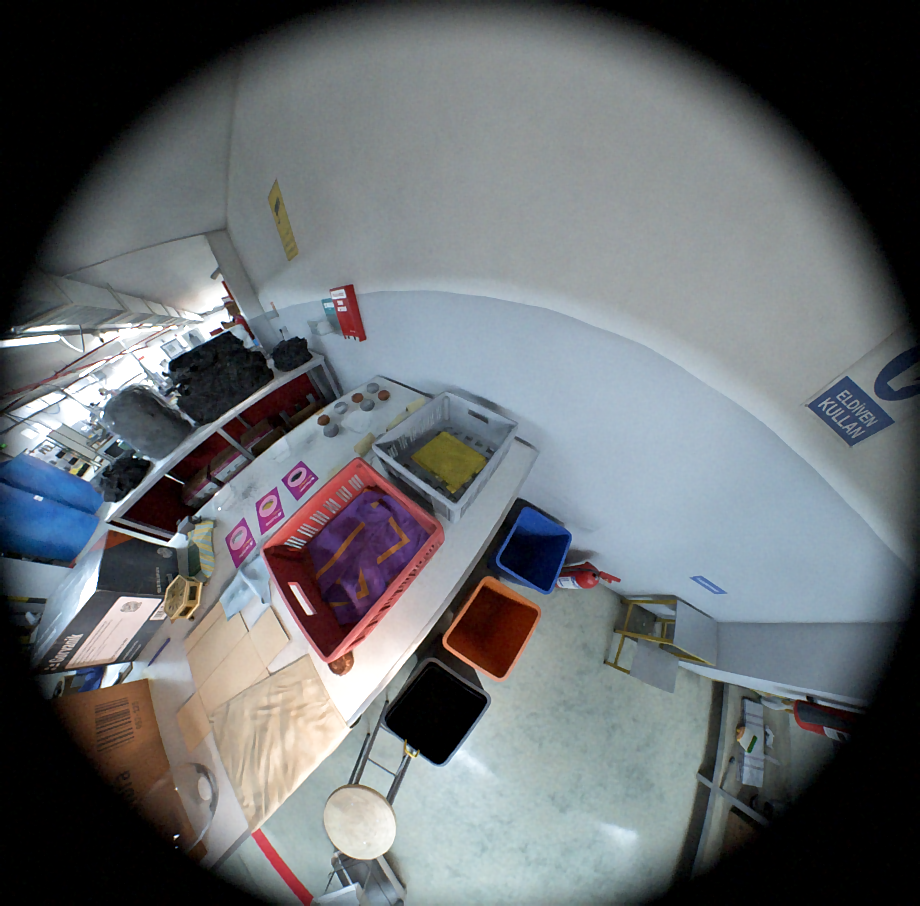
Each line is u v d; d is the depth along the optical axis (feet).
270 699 0.532
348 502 1.528
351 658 0.826
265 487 1.629
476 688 1.453
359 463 1.432
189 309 8.440
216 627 0.699
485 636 2.816
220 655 0.588
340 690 0.709
